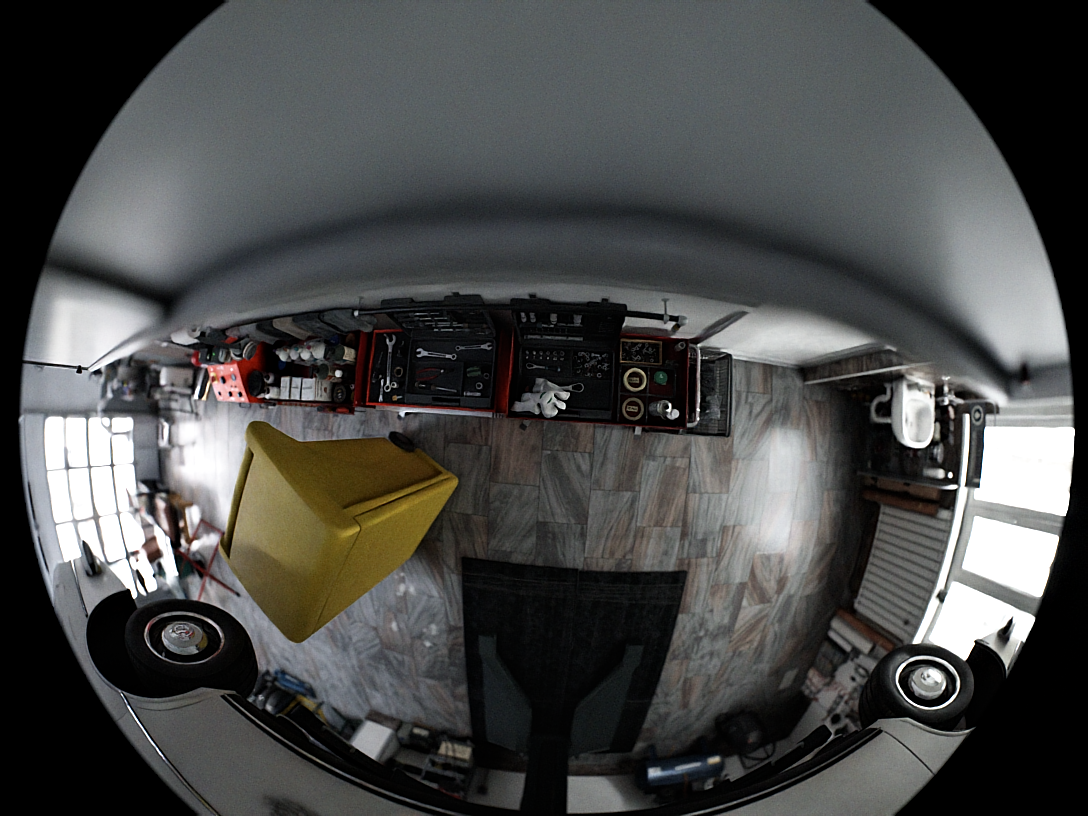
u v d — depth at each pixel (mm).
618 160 96
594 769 2043
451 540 2218
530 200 127
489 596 2179
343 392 1456
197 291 152
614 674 2035
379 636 2257
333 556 948
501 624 2172
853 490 2015
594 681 2123
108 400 1440
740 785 386
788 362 2033
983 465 665
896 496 1566
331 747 445
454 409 1434
